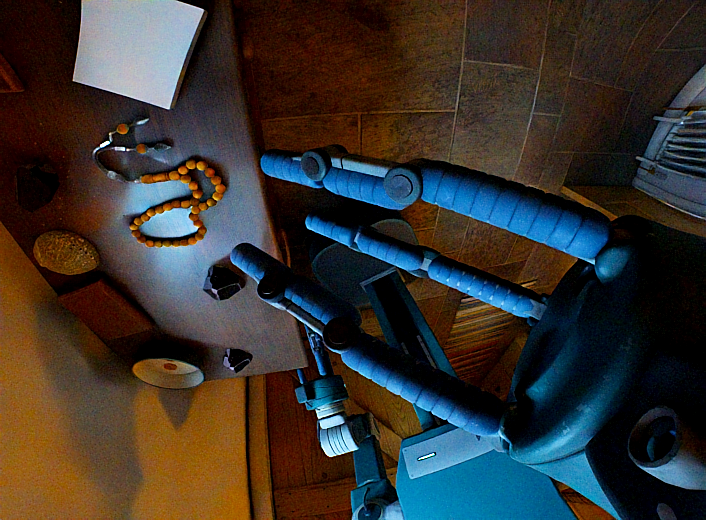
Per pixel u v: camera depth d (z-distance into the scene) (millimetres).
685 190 1194
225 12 177
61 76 169
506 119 1097
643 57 969
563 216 65
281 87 874
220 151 248
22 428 227
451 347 2361
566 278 94
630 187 1519
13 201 218
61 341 323
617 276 58
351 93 931
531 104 1067
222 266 332
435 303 1861
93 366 379
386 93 952
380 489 511
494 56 913
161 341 403
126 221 269
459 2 769
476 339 2378
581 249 64
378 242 156
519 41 879
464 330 2202
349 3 738
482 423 72
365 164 101
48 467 240
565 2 782
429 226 1402
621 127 1225
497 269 1770
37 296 297
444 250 1539
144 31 157
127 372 467
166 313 366
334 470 967
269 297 120
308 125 976
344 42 817
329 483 908
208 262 326
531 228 71
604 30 866
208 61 198
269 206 301
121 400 421
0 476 209
